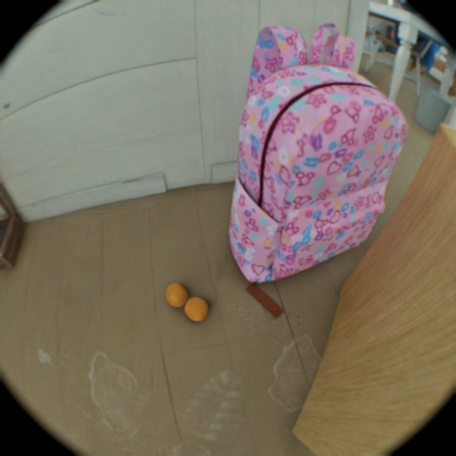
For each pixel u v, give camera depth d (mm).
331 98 297
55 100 441
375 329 277
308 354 469
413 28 838
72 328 480
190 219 698
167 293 514
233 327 513
